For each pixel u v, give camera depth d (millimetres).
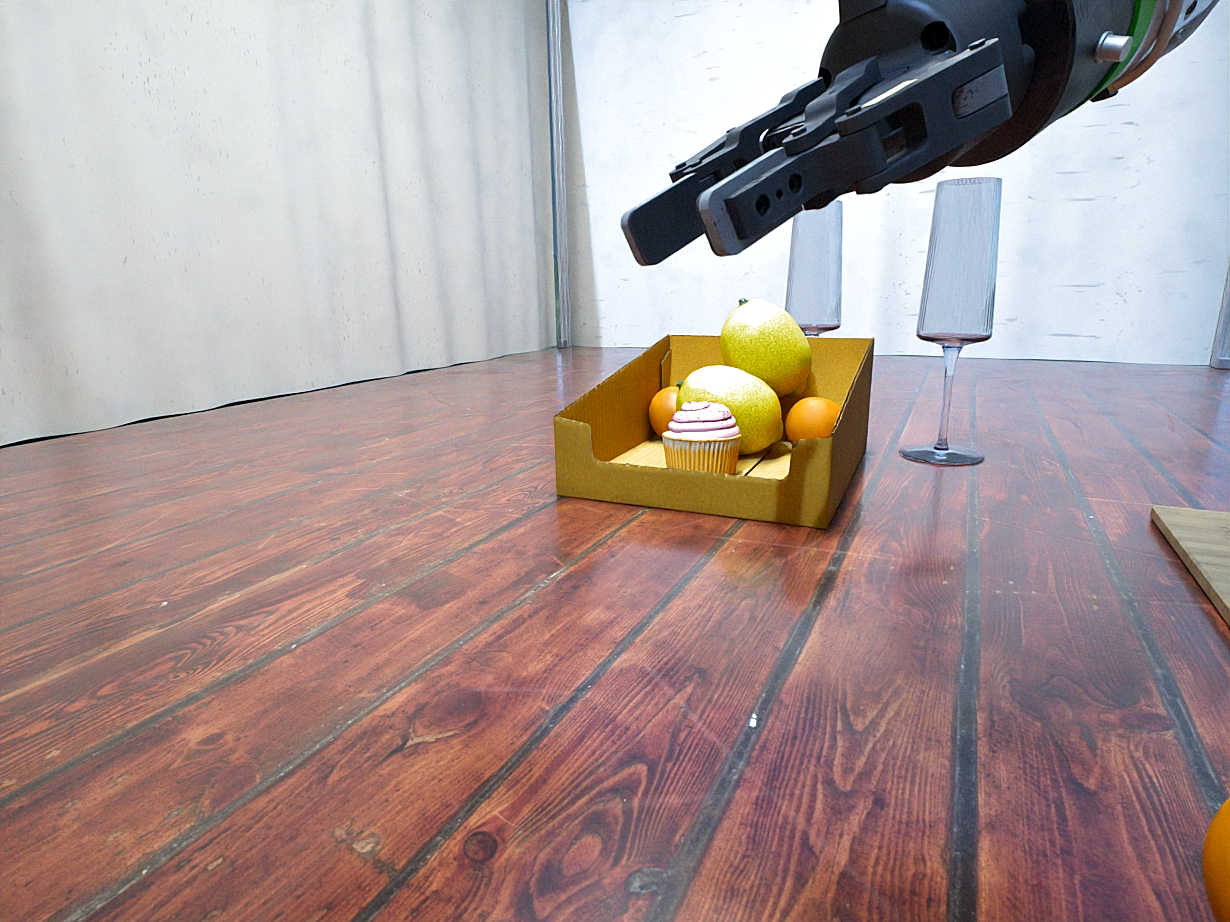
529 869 191
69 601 361
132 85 806
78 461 659
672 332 1600
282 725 256
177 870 192
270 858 196
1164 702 259
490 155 1420
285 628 329
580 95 1558
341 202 1104
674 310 1585
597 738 246
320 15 1032
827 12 1307
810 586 364
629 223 259
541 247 1632
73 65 758
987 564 387
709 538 434
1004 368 1180
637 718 257
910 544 418
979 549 408
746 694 271
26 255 733
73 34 754
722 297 1525
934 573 376
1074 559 391
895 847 196
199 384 914
